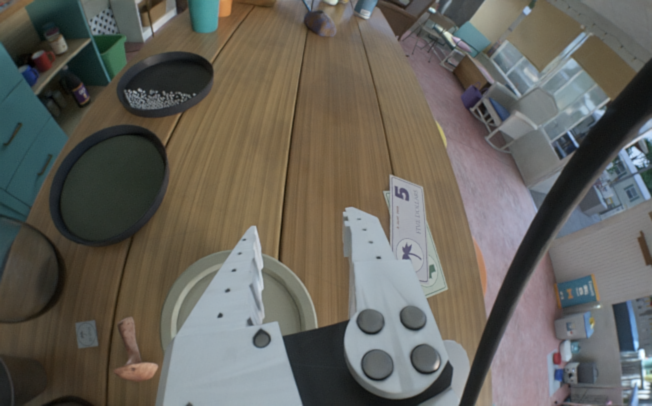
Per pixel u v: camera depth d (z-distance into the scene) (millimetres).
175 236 197
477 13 3252
